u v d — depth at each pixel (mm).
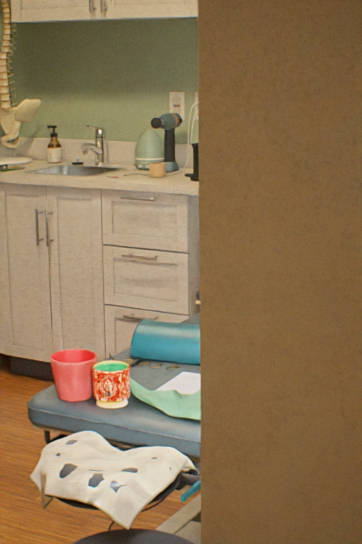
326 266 1035
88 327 4210
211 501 1155
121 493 1949
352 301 1029
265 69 1024
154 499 1990
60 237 4190
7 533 3025
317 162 1018
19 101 4738
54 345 4302
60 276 4227
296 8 996
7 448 3677
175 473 2031
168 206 3924
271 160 1041
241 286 1085
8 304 4377
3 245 4328
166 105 4381
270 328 1078
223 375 1116
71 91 4593
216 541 1163
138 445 2236
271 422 1099
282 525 1117
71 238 4165
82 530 3049
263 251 1065
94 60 4505
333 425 1065
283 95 1021
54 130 4593
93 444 2117
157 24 4326
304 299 1053
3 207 4289
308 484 1092
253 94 1036
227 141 1060
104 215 4059
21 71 4701
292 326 1066
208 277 1101
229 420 1123
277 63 1017
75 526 3075
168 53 4328
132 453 2086
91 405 2318
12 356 4512
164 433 2196
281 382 1084
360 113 987
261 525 1130
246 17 1023
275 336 1077
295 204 1038
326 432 1070
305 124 1016
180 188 3850
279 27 1009
